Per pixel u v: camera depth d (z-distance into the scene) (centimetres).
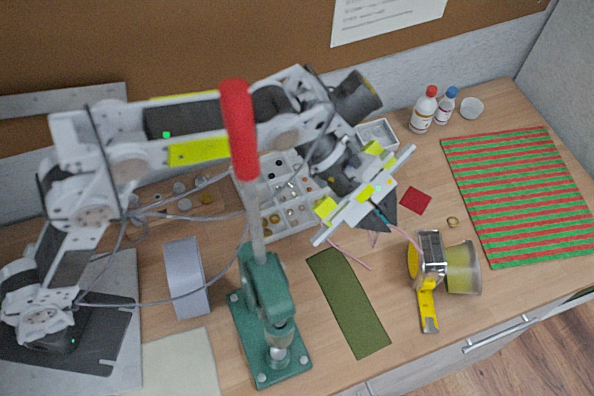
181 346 86.7
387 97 112.0
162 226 96.1
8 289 70.4
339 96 67.3
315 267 95.0
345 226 99.7
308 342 88.1
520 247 98.8
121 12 69.6
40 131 80.8
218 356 86.3
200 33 77.2
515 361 179.0
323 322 89.9
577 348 182.4
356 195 72.0
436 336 89.7
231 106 47.7
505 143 111.2
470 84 121.0
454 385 174.0
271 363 82.7
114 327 85.8
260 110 62.1
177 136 56.9
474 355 150.9
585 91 106.9
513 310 92.8
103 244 95.5
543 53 114.3
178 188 97.2
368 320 90.4
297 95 68.8
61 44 70.1
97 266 92.1
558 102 114.6
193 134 57.6
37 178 60.0
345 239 98.3
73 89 74.5
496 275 96.1
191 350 86.5
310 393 84.0
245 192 57.4
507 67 121.3
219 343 87.3
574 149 114.4
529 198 104.5
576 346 182.8
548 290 95.1
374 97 66.1
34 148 83.2
